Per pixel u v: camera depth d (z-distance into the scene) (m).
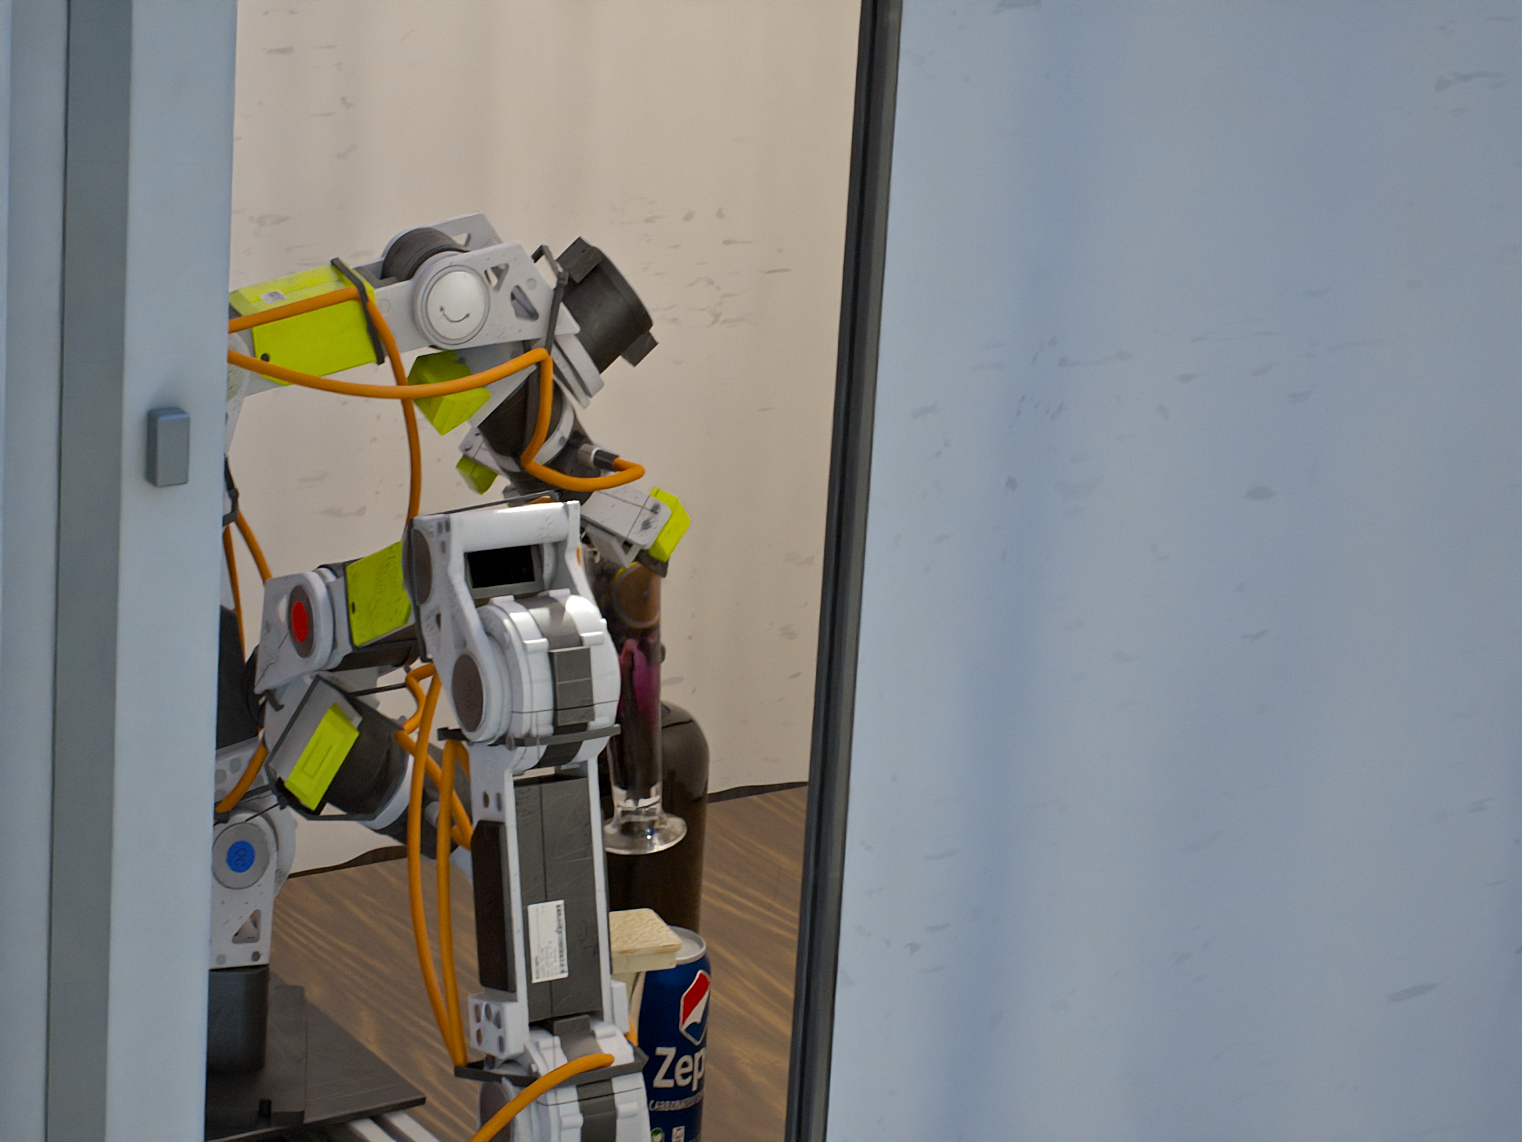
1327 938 1.942
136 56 0.970
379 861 3.261
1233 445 1.827
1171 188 1.776
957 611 1.748
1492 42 1.861
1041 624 1.799
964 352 1.719
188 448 0.996
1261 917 1.916
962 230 1.705
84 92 0.963
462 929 2.880
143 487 0.998
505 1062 2.167
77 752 1.004
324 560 2.908
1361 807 1.931
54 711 0.999
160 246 0.986
